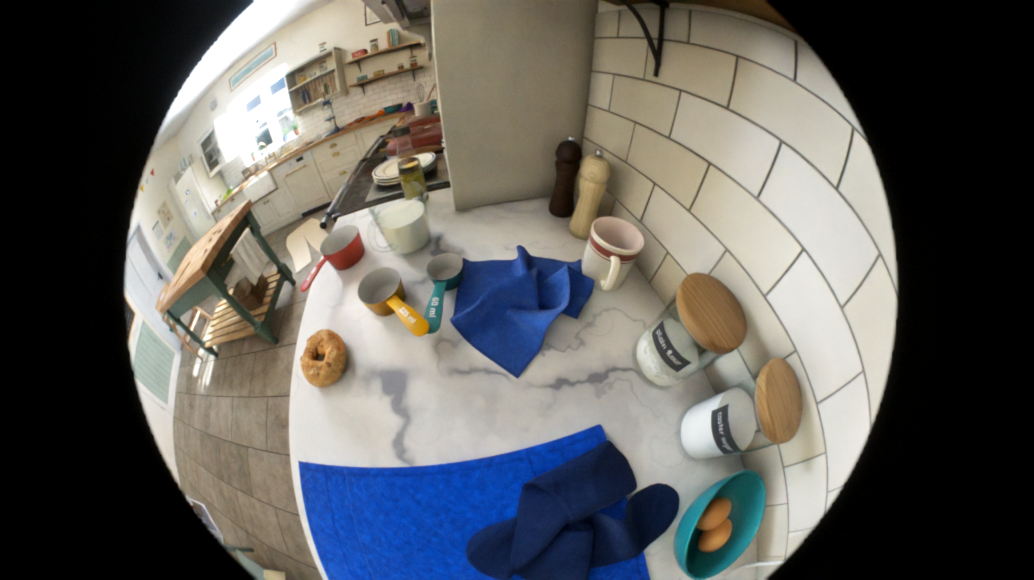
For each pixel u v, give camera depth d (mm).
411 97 2138
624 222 333
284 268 1409
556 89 337
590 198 375
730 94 113
